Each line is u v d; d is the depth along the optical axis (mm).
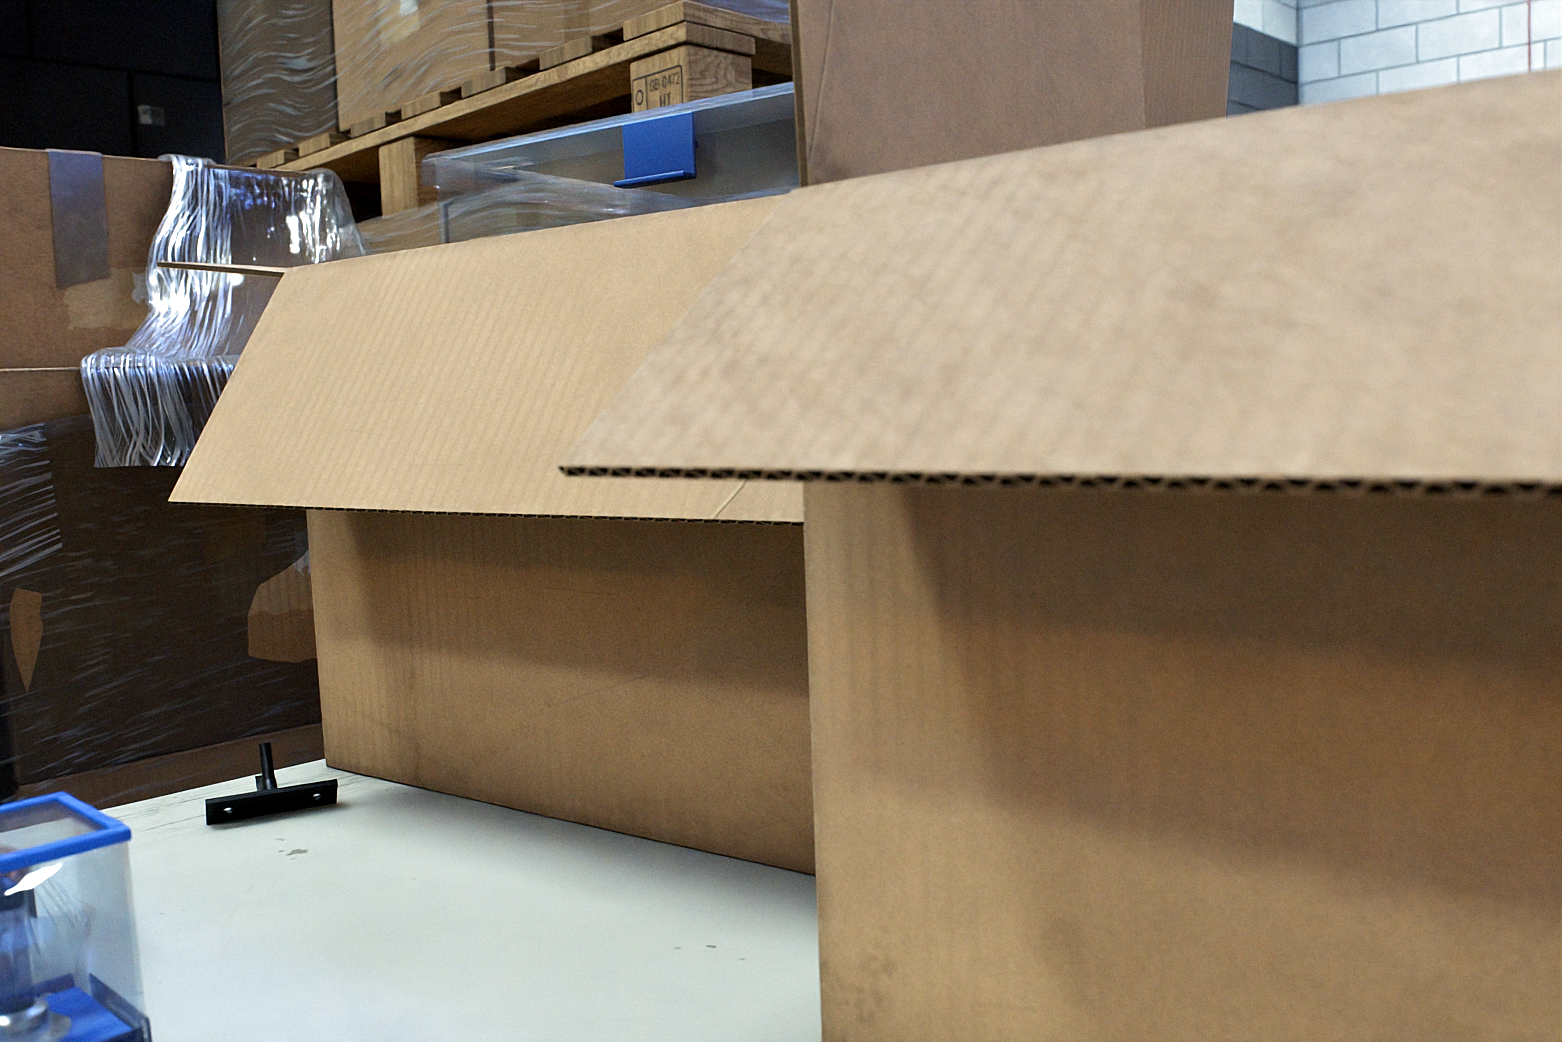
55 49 3006
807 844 558
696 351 309
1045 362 240
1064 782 324
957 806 347
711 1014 437
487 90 1566
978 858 344
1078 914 326
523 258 602
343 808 677
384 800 689
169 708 929
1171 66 629
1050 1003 334
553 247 594
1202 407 210
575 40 1435
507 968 478
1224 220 247
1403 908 273
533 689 647
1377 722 272
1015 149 448
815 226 331
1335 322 210
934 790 351
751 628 564
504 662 657
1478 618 257
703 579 576
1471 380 186
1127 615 308
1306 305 217
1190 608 298
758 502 454
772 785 566
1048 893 331
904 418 248
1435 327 198
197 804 691
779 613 554
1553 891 253
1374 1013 279
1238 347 217
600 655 617
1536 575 250
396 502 565
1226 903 299
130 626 908
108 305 1225
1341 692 277
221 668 956
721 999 448
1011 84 446
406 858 599
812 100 366
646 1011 441
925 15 408
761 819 572
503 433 548
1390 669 270
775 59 1473
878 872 367
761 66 1503
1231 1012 301
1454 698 262
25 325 1175
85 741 889
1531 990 257
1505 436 176
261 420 656
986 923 345
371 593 714
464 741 681
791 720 556
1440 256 210
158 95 3179
